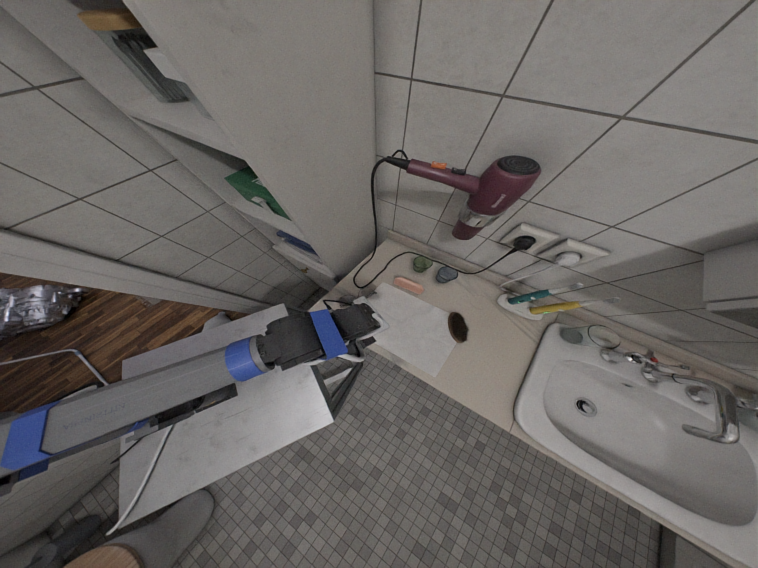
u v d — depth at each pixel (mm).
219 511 943
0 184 306
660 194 265
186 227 546
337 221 504
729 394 379
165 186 457
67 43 259
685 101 195
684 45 172
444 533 904
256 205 552
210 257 661
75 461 787
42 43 266
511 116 271
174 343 534
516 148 301
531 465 1021
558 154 282
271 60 205
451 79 269
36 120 296
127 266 486
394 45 268
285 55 211
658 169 246
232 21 169
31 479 687
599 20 181
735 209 243
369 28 258
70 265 414
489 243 516
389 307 613
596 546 883
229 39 174
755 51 160
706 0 153
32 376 1245
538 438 438
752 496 397
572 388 596
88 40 268
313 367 521
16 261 362
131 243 477
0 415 159
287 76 224
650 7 165
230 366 178
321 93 265
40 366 1274
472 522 921
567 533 902
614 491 405
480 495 967
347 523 921
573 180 301
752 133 193
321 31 221
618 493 404
